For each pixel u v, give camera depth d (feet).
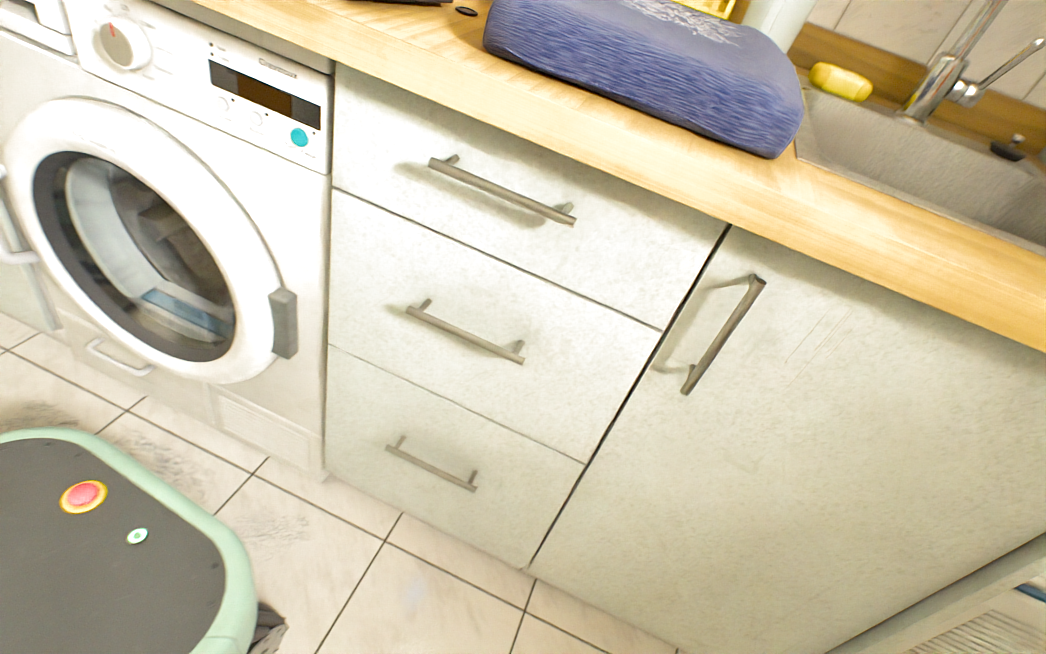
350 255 2.240
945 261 1.378
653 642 3.429
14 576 2.111
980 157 2.469
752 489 2.230
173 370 3.047
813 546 2.298
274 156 2.149
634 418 2.225
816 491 2.122
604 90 1.584
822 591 2.440
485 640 3.184
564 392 2.274
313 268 2.435
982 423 1.735
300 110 1.962
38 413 3.473
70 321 3.431
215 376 2.933
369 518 3.536
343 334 2.540
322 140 2.006
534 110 1.509
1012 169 2.445
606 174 1.684
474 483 2.872
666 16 1.864
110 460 2.531
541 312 2.075
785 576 2.466
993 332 1.567
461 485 2.719
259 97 1.987
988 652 2.526
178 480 3.395
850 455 1.974
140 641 2.066
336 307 2.450
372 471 3.149
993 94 2.710
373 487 3.250
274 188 2.244
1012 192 2.457
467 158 1.812
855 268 1.461
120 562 2.239
